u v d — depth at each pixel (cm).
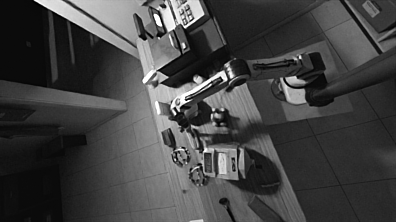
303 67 41.4
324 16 128.7
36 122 178.2
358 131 113.1
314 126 125.5
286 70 41.0
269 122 76.0
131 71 237.6
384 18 97.2
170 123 84.8
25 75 352.0
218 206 68.5
